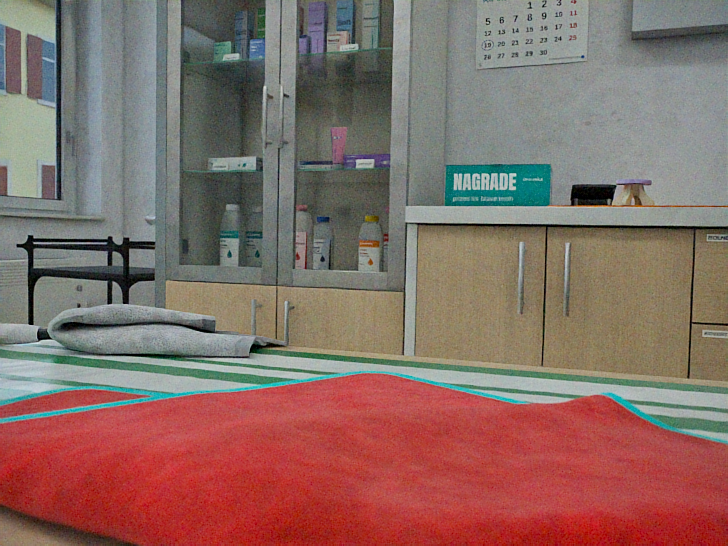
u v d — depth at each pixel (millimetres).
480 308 1507
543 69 1866
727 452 228
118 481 161
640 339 1396
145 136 4252
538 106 1874
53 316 3688
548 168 1608
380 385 336
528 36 1873
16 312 3457
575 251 1433
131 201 4307
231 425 182
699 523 149
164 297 2306
